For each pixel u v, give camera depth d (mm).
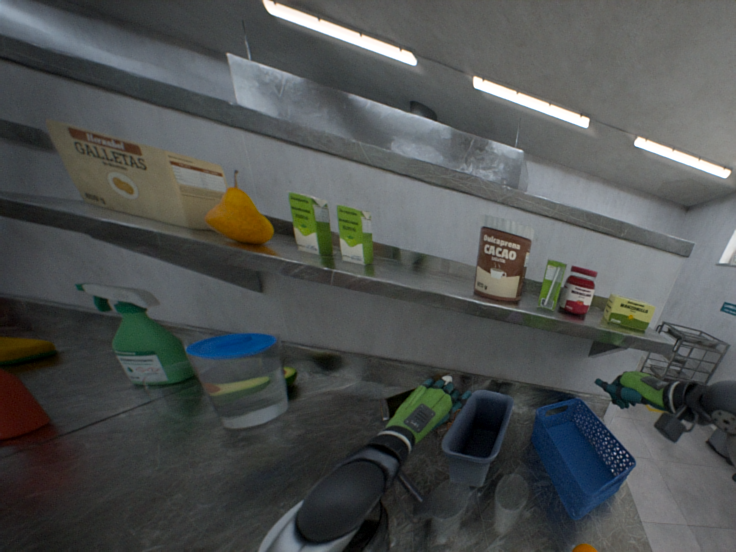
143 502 352
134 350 495
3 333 561
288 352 659
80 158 360
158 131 475
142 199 380
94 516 328
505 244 422
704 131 1869
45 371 501
